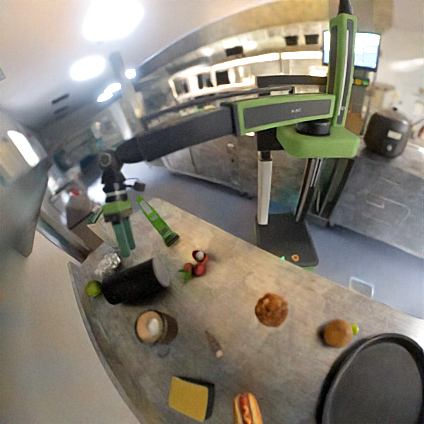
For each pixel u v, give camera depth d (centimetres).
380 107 181.3
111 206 31.6
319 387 18.0
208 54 320.5
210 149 175.7
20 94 105.1
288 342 27.5
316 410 14.4
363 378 15.3
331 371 19.6
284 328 30.1
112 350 29.4
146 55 256.5
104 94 499.3
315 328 28.0
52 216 133.9
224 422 16.5
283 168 127.9
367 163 75.1
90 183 374.1
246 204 190.1
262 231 125.5
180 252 52.7
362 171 82.3
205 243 53.7
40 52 65.9
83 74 196.5
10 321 11.2
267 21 130.4
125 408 15.5
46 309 22.4
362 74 59.7
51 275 34.1
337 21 24.9
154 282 38.0
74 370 15.7
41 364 10.8
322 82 49.3
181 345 31.1
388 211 81.5
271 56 108.7
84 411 9.3
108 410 12.6
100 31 97.1
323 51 62.0
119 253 56.7
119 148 32.0
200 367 26.7
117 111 339.0
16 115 148.6
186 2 97.5
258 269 43.2
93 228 46.5
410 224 72.3
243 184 175.3
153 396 21.4
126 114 351.9
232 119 36.8
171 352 29.9
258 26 142.1
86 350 23.3
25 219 6.8
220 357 28.0
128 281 37.0
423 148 67.5
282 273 40.7
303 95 37.7
